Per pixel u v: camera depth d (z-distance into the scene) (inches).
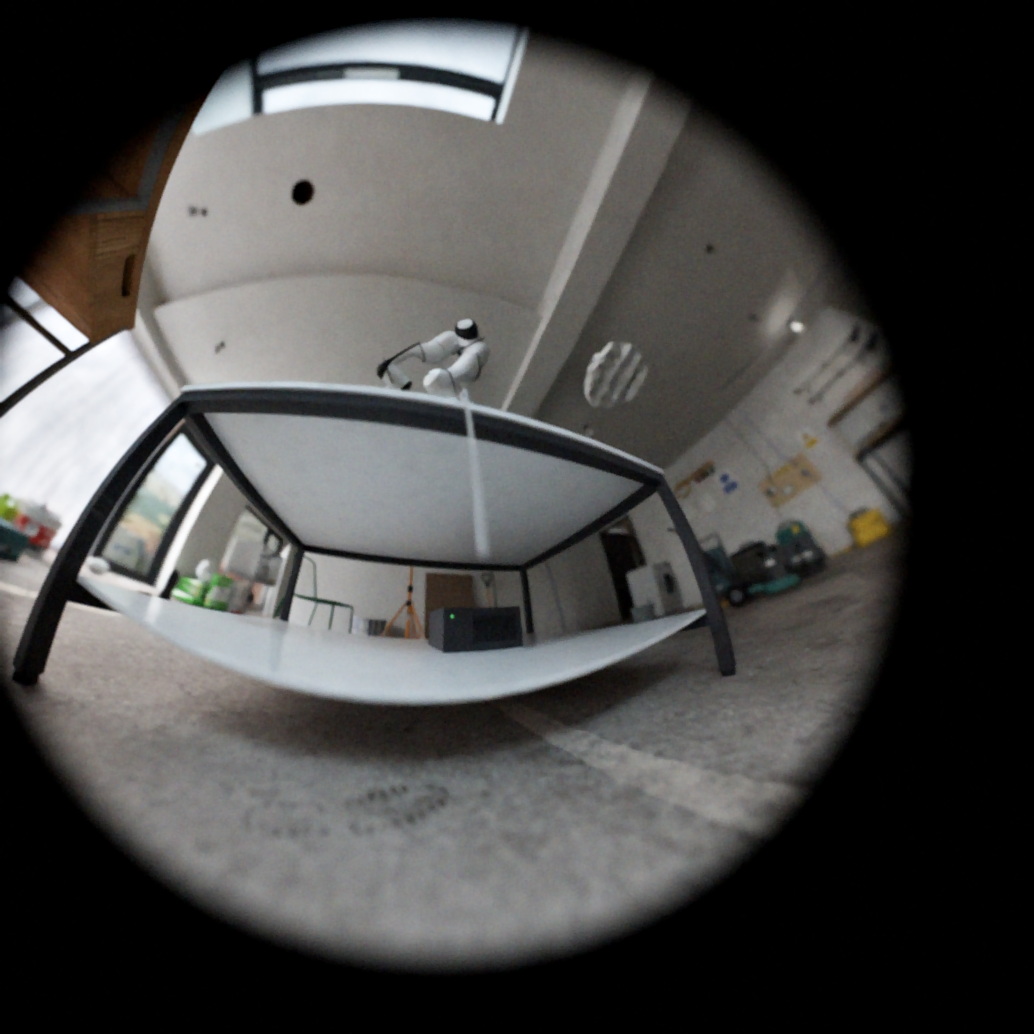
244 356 57.05
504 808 5.53
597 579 142.71
